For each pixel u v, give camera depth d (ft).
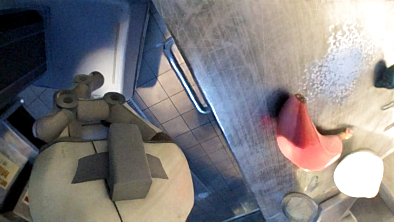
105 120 0.404
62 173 0.198
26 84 1.443
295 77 0.473
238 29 0.376
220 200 6.169
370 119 0.679
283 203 0.953
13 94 1.257
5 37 0.996
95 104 0.359
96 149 0.243
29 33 1.301
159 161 0.283
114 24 1.755
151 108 3.469
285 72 0.459
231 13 0.352
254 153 0.640
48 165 0.201
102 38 1.815
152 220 0.199
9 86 1.178
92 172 0.203
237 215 7.401
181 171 0.312
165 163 0.292
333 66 0.466
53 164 0.202
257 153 0.643
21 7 1.314
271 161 0.693
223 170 5.042
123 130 0.237
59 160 0.208
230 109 0.503
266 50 0.414
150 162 0.260
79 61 1.905
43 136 0.252
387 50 0.459
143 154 0.220
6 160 2.319
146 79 3.102
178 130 3.901
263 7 0.351
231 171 5.142
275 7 0.353
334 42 0.421
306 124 0.452
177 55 2.944
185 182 0.310
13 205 2.162
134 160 0.205
